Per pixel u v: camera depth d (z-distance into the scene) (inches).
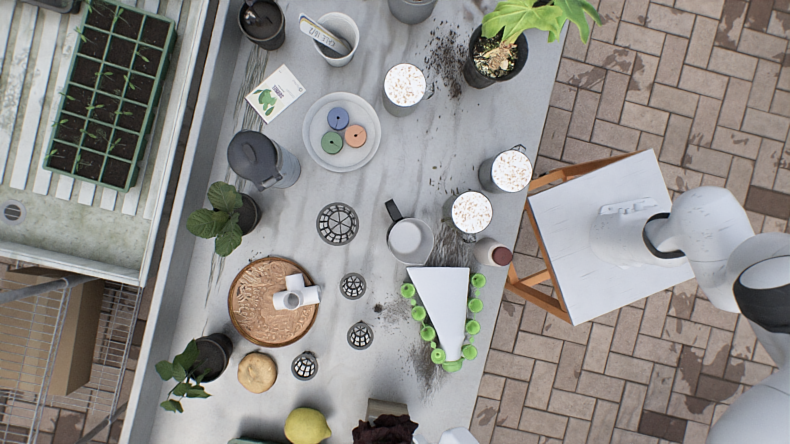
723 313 71.83
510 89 35.14
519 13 22.87
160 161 39.30
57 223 39.32
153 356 31.69
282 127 34.46
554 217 43.55
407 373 35.73
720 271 29.00
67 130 37.04
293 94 34.25
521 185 31.53
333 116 33.77
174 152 36.93
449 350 33.66
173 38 38.18
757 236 25.73
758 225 71.41
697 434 72.45
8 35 38.38
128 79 36.81
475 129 35.15
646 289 44.28
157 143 39.41
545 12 21.96
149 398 32.86
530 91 35.21
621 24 69.04
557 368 71.08
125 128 37.24
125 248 39.67
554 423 71.29
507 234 35.62
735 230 28.56
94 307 57.93
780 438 15.24
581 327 70.83
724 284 28.10
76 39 38.55
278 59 34.23
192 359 28.70
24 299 54.46
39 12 38.51
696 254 30.40
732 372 72.29
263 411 35.33
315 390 35.45
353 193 34.93
